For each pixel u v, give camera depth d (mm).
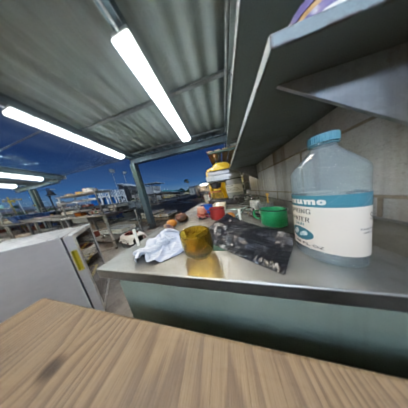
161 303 233
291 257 211
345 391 75
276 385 80
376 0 99
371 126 200
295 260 202
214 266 215
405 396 71
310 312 159
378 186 206
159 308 238
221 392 81
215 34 855
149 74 903
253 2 218
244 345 103
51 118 1385
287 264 191
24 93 1113
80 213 1943
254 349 100
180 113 1576
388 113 149
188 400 79
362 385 76
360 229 156
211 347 104
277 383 81
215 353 100
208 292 197
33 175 2966
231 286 178
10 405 87
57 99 1205
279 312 171
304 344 172
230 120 589
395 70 140
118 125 1688
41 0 656
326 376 81
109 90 1194
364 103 152
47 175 3206
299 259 203
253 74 360
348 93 153
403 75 139
